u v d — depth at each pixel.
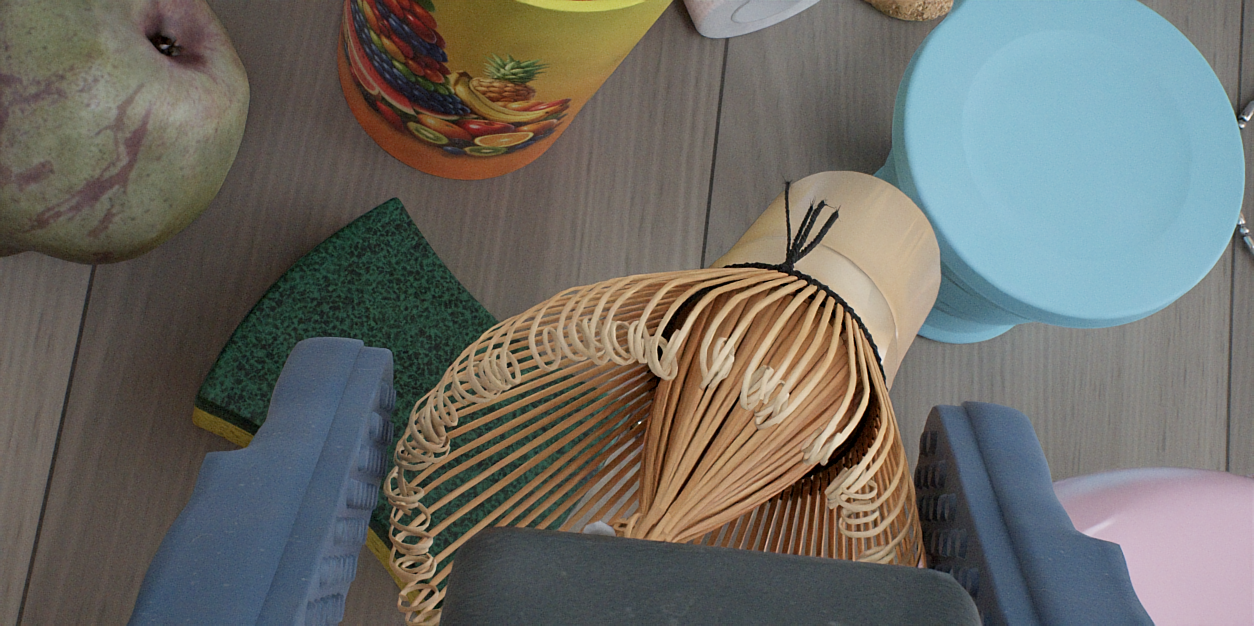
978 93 0.504
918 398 0.566
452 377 0.229
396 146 0.540
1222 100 0.519
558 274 0.551
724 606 0.120
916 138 0.496
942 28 0.506
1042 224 0.499
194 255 0.529
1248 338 0.596
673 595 0.121
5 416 0.507
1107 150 0.509
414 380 0.505
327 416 0.218
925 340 0.572
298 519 0.196
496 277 0.546
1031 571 0.200
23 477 0.504
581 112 0.565
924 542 0.233
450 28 0.457
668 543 0.127
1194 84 0.519
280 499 0.198
